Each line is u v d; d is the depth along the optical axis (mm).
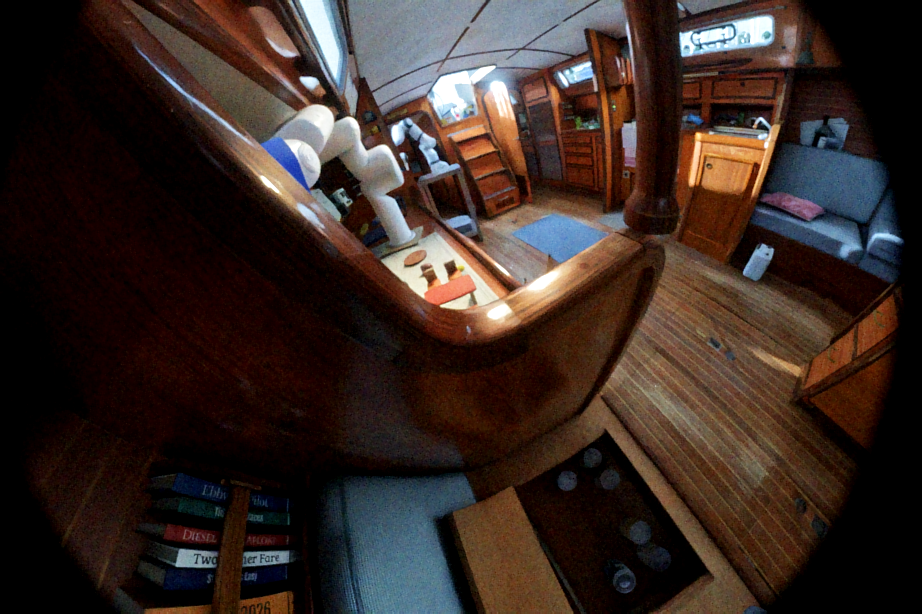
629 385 728
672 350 708
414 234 870
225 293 72
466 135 2523
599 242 162
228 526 97
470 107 2463
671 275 1000
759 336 419
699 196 818
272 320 88
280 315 88
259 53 140
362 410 151
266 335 91
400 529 196
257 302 80
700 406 463
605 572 228
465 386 170
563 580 268
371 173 620
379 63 872
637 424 586
